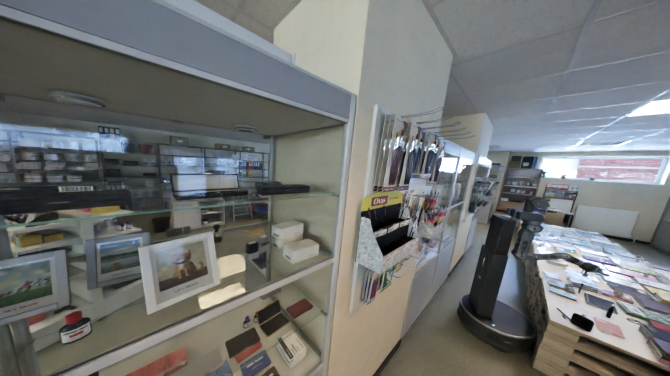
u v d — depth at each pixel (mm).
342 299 823
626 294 1701
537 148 4868
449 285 2417
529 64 1232
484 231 4768
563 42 1017
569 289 1693
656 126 2447
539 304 1699
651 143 3528
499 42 1042
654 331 1230
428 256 1900
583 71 1281
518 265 3051
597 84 1448
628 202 4554
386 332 1297
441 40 1019
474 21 907
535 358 1419
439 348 1548
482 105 2012
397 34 733
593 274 2030
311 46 806
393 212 959
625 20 859
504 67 1281
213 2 874
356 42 637
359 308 950
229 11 921
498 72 1347
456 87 1618
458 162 1795
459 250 2872
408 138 811
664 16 828
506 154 5704
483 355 1507
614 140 3435
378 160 756
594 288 1704
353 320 930
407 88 865
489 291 1627
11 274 395
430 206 1279
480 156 2465
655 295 1681
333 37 711
